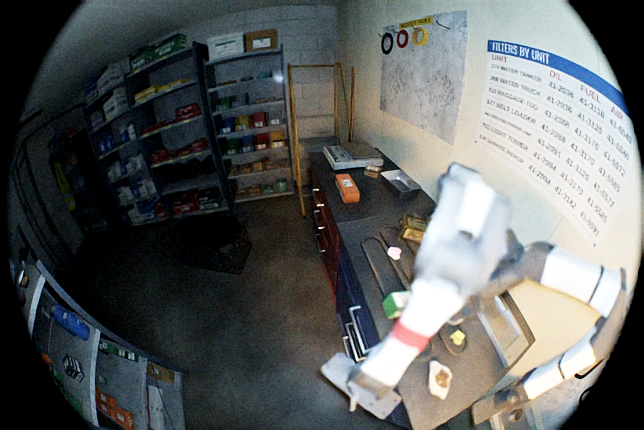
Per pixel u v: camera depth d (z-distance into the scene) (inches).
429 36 22.85
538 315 12.17
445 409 9.53
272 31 52.57
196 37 51.44
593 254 5.30
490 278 12.16
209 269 65.93
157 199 85.73
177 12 30.18
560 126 8.42
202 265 65.23
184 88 64.24
